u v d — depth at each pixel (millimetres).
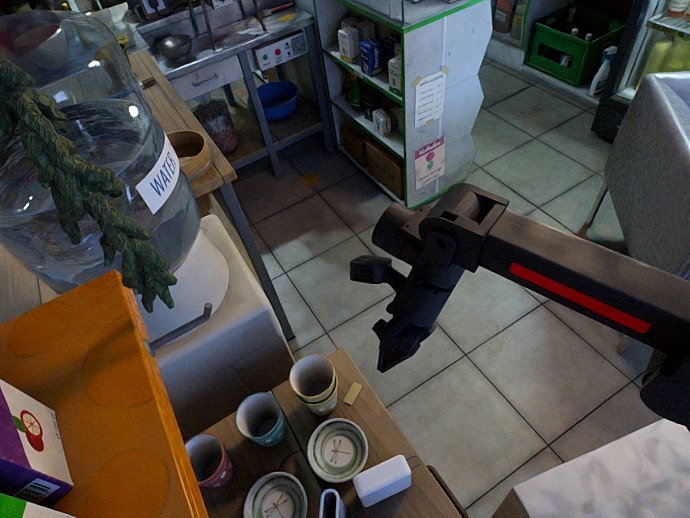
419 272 526
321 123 2478
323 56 2170
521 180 2263
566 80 2641
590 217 1969
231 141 2345
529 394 1568
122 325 413
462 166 2182
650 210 1381
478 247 432
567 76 2631
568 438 1459
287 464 706
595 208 1915
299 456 711
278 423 668
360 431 698
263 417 743
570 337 1683
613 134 2278
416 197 2148
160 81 1556
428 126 1877
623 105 2156
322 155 2633
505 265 430
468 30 1661
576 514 587
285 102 2647
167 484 315
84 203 305
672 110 1338
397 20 1526
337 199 2365
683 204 1207
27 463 286
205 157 1158
